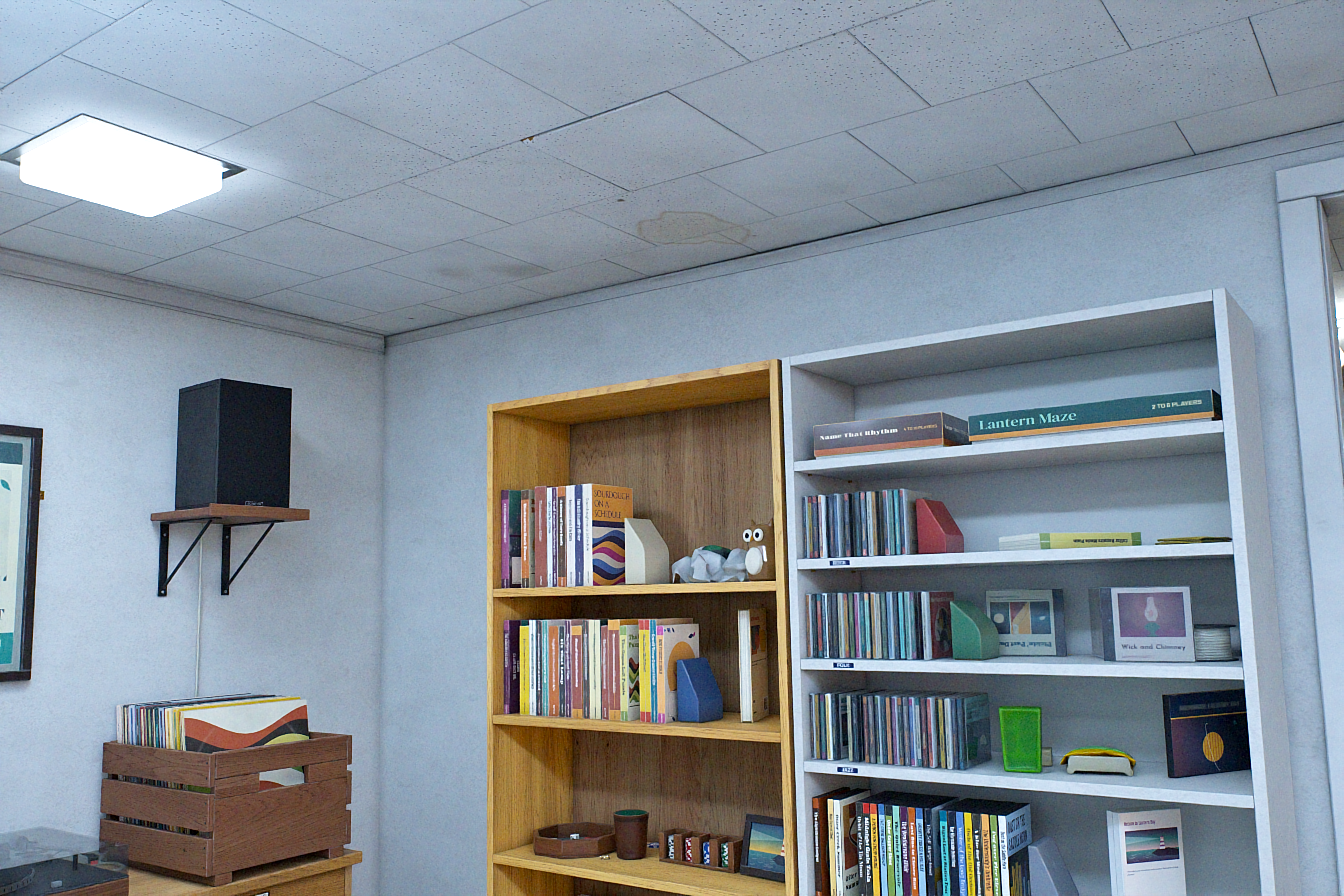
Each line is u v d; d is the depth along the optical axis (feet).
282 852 7.910
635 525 8.113
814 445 7.094
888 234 7.948
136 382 8.905
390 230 7.844
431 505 10.456
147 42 5.163
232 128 6.110
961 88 5.807
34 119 5.949
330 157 6.535
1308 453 6.290
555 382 9.692
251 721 8.316
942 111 6.082
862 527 6.876
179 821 7.666
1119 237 7.041
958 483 7.416
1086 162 6.851
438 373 10.562
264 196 7.143
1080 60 5.524
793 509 7.064
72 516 8.399
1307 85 5.854
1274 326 6.488
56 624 8.235
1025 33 5.247
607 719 7.927
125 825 8.060
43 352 8.329
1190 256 6.788
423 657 10.336
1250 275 6.586
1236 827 6.294
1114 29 5.224
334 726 10.168
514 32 5.138
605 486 8.286
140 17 4.943
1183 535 6.589
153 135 6.181
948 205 7.567
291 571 9.936
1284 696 6.214
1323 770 6.152
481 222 7.713
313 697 10.011
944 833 6.399
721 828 8.231
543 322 9.838
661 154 6.571
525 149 6.479
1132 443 6.050
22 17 4.925
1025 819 6.482
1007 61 5.520
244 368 9.724
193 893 7.337
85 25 5.004
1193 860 6.405
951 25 5.158
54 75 5.463
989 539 7.261
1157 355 6.763
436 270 8.812
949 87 5.793
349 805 10.228
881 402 7.791
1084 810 6.773
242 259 8.434
